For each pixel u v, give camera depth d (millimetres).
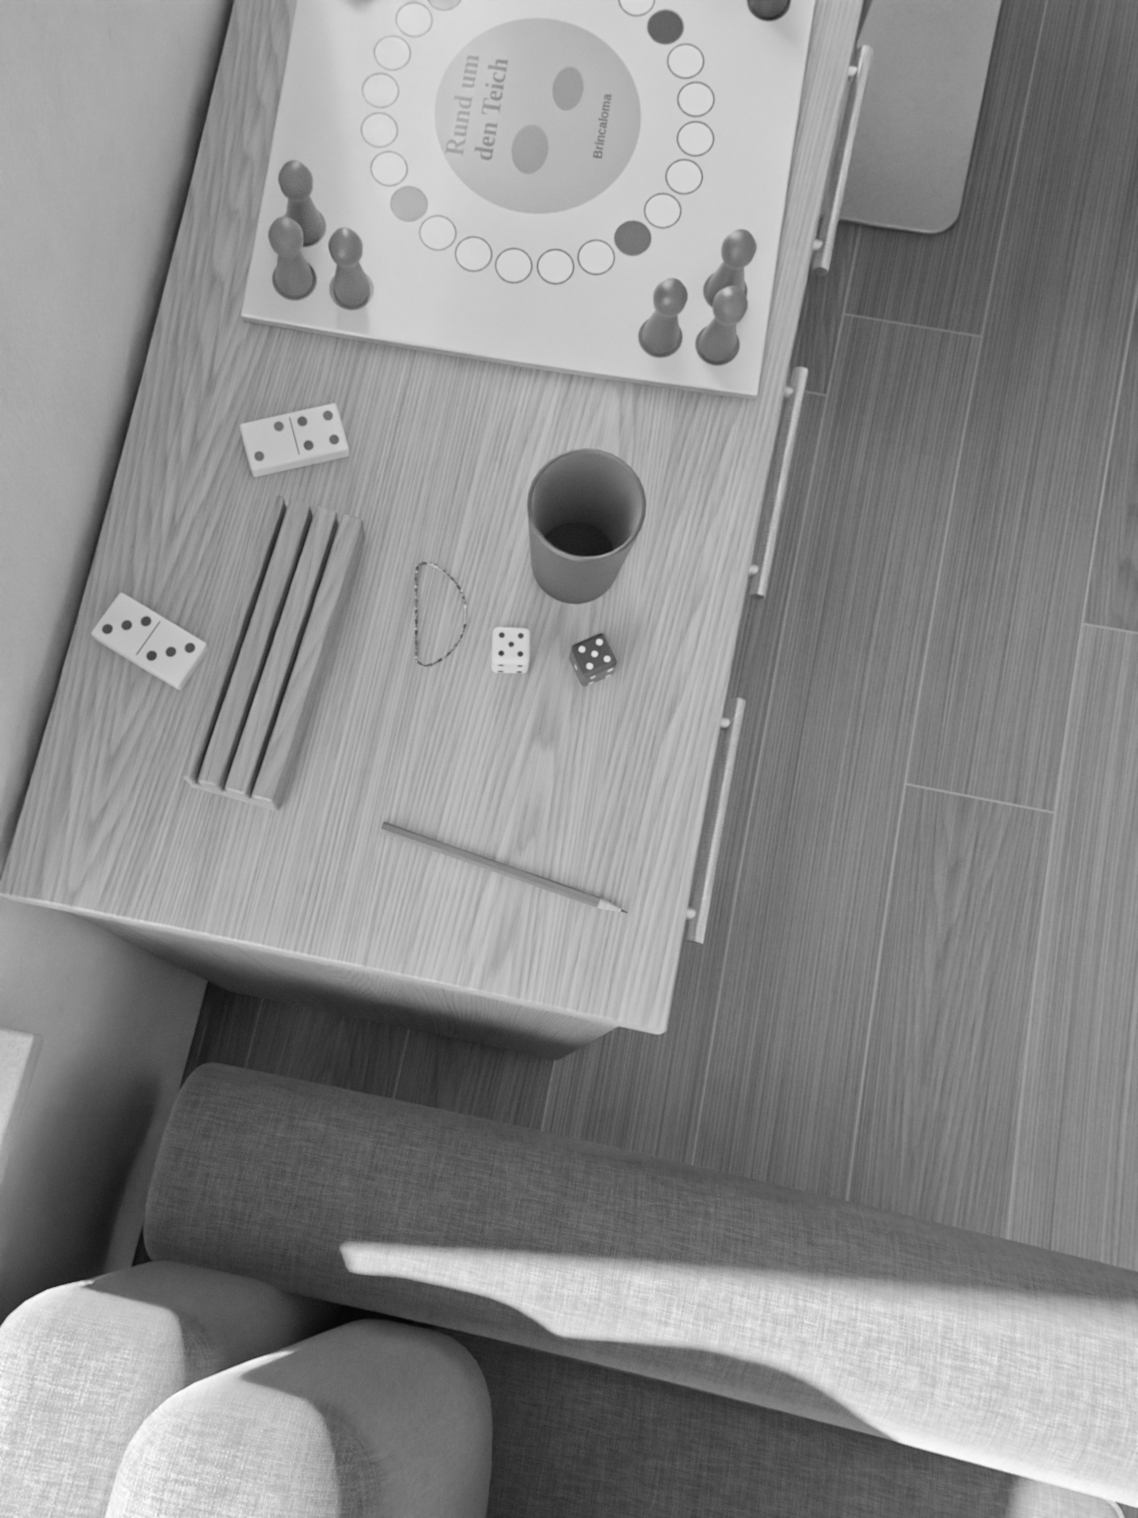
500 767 911
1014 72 1997
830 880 1754
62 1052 1149
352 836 900
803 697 1805
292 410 963
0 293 770
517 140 1000
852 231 1946
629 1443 1169
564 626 933
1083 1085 1706
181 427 958
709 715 922
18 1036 956
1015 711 1805
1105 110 1986
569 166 996
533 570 931
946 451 1880
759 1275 1065
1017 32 2010
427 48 1013
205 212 992
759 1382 1069
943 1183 1678
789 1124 1689
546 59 1013
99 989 1214
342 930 886
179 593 933
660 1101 1691
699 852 1758
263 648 896
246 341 973
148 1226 1103
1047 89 1992
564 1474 1162
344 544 911
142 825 899
